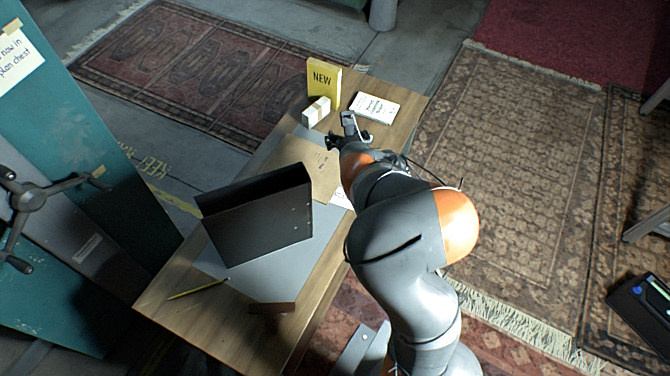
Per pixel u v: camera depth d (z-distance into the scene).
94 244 1.332
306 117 1.434
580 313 1.904
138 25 2.987
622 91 2.748
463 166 2.360
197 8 3.128
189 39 2.915
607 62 2.915
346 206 1.307
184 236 2.067
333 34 3.000
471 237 0.606
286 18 3.090
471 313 1.890
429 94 2.683
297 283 1.163
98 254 1.370
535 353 1.800
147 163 2.310
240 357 1.051
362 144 1.060
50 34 2.910
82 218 1.238
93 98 2.576
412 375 0.737
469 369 0.810
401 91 1.608
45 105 1.023
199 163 2.321
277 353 1.059
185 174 2.276
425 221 0.584
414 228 0.582
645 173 2.372
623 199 2.266
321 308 1.667
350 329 1.835
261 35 2.963
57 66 1.009
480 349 1.804
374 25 3.015
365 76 1.649
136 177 1.446
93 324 1.565
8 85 0.919
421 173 2.324
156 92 2.615
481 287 1.961
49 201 1.104
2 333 1.782
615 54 2.969
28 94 0.972
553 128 2.546
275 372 1.034
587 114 2.622
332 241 1.240
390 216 0.596
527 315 1.892
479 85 2.740
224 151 2.373
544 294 1.951
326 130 1.484
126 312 1.738
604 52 2.977
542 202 2.239
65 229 1.195
